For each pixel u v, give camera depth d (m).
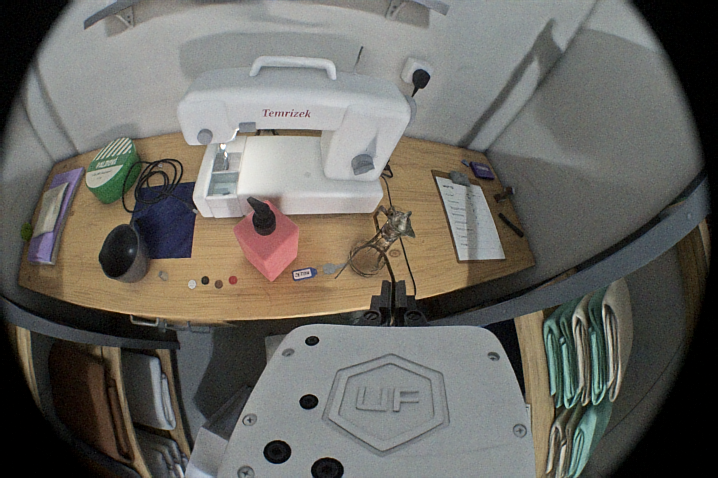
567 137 0.469
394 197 0.590
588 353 0.206
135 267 0.277
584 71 0.312
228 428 0.606
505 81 0.527
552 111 0.501
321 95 0.286
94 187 0.295
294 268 0.438
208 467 0.238
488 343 0.072
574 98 0.395
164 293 0.334
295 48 0.414
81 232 0.293
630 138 0.230
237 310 0.369
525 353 0.297
